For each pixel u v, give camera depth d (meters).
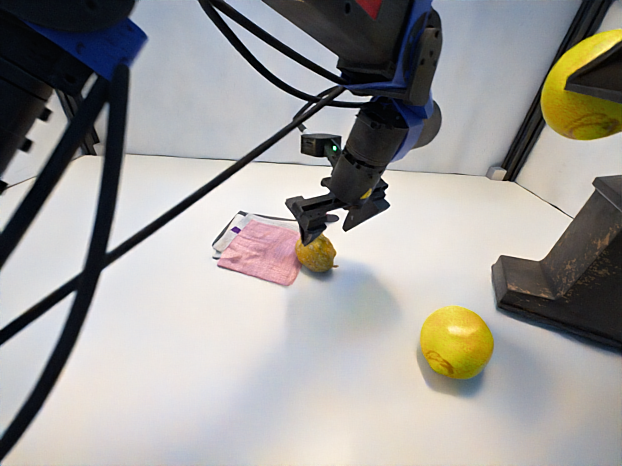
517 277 0.405
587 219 0.355
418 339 0.358
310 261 0.426
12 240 0.102
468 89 0.774
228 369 0.311
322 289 0.426
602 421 0.286
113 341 0.332
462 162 0.900
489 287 0.451
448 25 0.691
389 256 0.508
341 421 0.272
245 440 0.255
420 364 0.329
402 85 0.234
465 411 0.287
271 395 0.290
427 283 0.451
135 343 0.331
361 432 0.265
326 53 0.732
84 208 0.594
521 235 0.599
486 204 0.725
